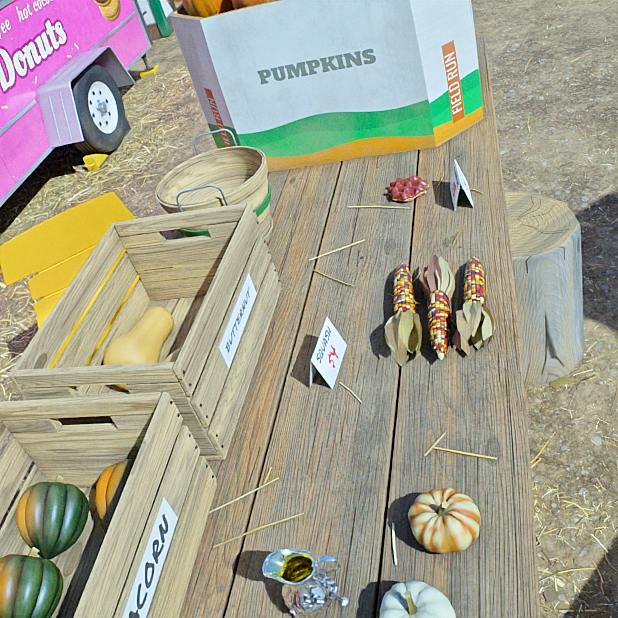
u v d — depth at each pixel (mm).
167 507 921
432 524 875
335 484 1034
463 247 1410
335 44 1639
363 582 895
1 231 4357
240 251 1256
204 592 943
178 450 973
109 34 5289
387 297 1349
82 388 1270
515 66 4261
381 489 1005
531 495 929
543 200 2128
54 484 1027
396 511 968
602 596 1641
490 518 919
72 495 1026
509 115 3755
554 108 3690
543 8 4986
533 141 3466
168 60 6439
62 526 1004
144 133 5026
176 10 1815
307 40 1645
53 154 5235
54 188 4674
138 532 844
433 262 1322
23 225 4330
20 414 1034
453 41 1662
